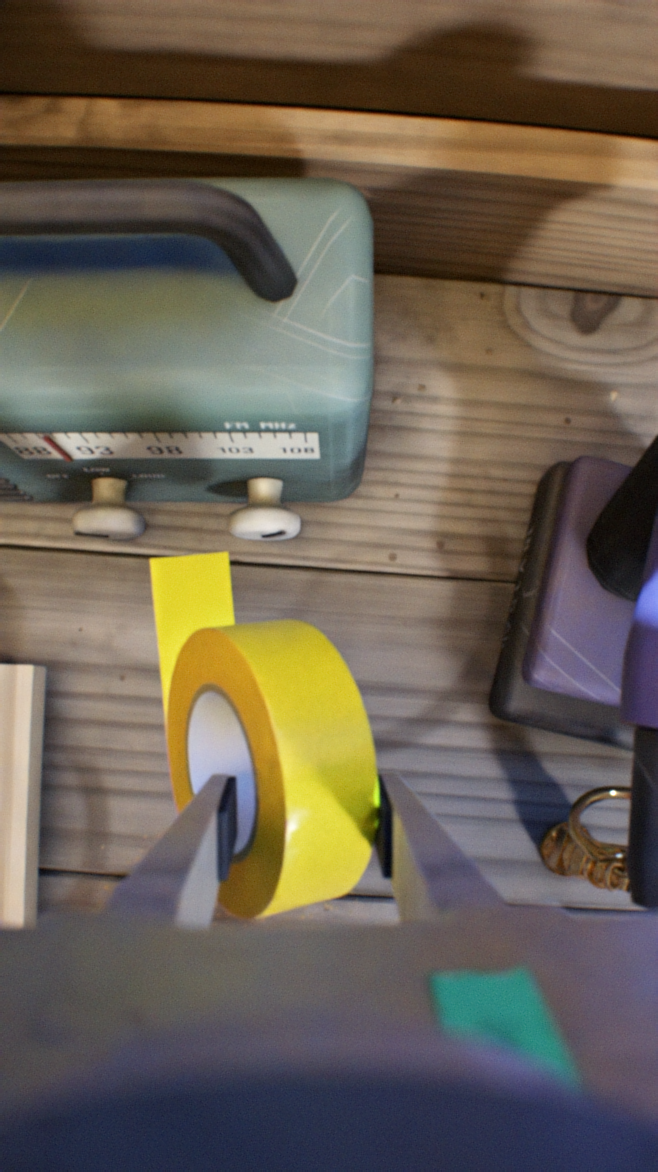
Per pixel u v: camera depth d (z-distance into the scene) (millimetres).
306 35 338
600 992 90
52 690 362
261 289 244
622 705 217
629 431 377
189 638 238
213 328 250
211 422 258
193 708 240
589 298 384
